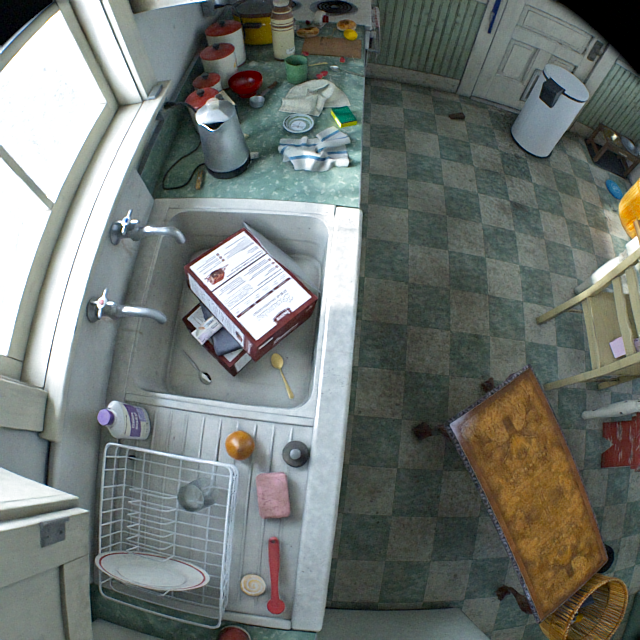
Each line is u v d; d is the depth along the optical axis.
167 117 0.987
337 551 1.644
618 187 2.105
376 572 1.616
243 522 0.835
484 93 2.205
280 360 1.121
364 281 1.927
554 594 1.149
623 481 1.659
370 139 2.145
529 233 2.001
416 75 2.192
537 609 1.139
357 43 1.194
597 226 2.032
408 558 1.628
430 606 1.564
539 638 1.468
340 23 1.204
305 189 1.017
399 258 1.955
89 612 0.332
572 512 1.230
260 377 1.116
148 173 0.969
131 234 0.811
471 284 1.924
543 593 1.155
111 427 0.746
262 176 1.029
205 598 0.790
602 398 1.775
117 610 0.768
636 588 1.475
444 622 1.295
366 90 2.264
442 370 1.825
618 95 1.640
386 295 1.910
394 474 1.721
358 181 1.022
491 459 1.293
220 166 0.972
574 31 1.324
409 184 2.064
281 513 0.808
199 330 0.969
